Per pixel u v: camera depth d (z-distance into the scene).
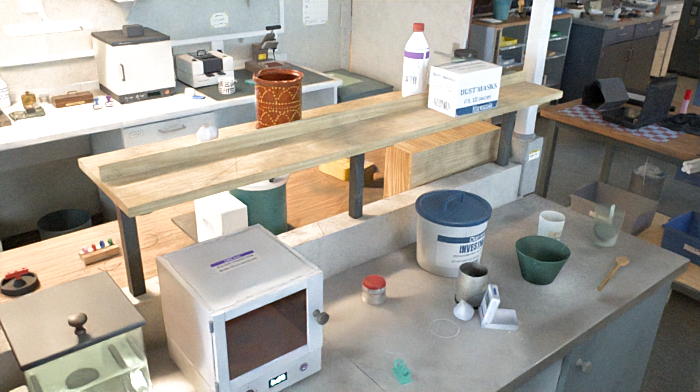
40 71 3.248
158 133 3.130
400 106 1.717
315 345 1.312
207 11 3.713
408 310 1.583
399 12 4.018
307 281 1.229
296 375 1.315
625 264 1.799
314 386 1.327
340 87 4.049
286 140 1.490
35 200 3.470
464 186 1.984
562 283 1.714
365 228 1.754
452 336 1.491
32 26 2.876
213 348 1.150
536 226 2.014
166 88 3.323
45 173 3.452
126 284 1.657
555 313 1.587
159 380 1.332
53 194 3.522
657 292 1.840
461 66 1.708
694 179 4.552
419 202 1.738
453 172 2.094
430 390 1.325
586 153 5.111
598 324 1.565
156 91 3.291
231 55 3.919
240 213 1.705
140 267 1.365
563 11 5.597
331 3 4.261
